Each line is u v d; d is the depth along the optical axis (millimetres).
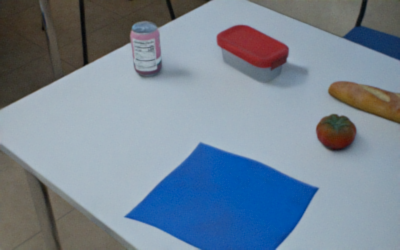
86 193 1174
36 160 1250
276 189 1166
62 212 2157
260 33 1475
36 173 1233
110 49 2975
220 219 1112
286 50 1413
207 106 1373
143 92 1421
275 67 1404
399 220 1099
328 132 1221
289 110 1354
